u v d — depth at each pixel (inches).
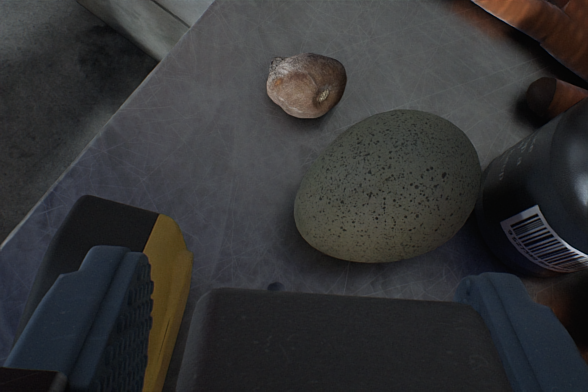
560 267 12.16
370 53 14.28
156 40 45.46
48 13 48.35
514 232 12.20
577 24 14.52
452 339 3.00
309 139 13.49
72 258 6.91
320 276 12.73
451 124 12.10
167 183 12.73
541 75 14.87
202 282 12.32
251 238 12.71
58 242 6.98
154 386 6.93
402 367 2.80
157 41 45.50
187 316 12.10
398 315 3.13
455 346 2.96
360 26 14.43
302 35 14.13
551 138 10.92
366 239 11.30
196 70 13.49
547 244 11.56
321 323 3.01
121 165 12.67
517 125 14.40
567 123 10.67
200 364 2.70
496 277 5.83
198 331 2.91
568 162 10.36
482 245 13.48
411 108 14.08
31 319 4.68
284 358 2.77
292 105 12.91
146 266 5.74
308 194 11.61
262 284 12.50
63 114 46.44
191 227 12.57
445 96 14.30
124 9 44.52
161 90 13.24
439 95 14.28
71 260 6.90
